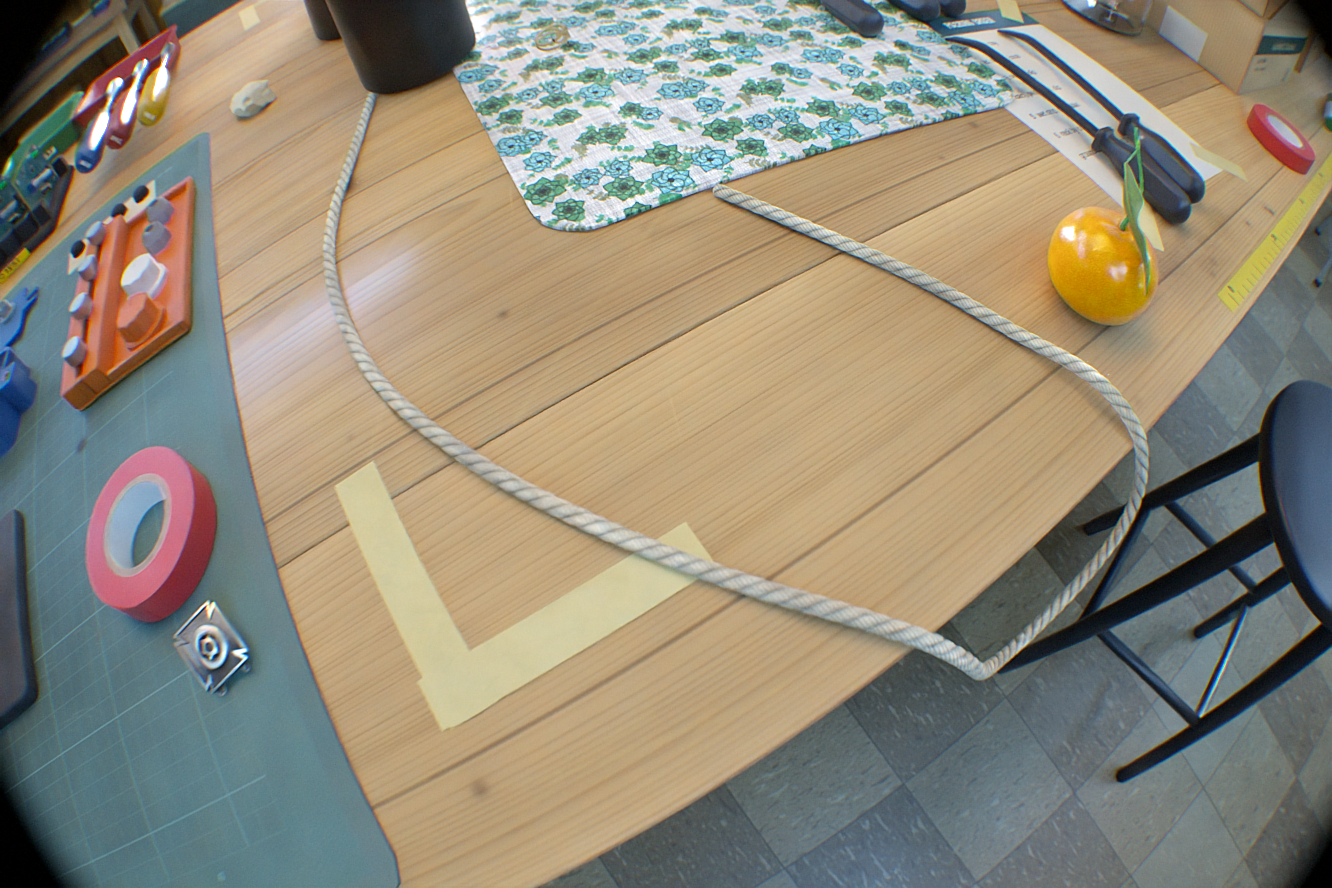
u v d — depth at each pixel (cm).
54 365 27.6
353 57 33.8
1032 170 30.3
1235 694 63.9
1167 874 79.6
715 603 20.7
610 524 21.4
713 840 93.1
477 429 24.0
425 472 23.3
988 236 27.8
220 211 32.3
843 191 29.3
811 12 38.2
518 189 30.2
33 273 33.0
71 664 19.2
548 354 25.4
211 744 18.1
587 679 19.7
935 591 20.5
